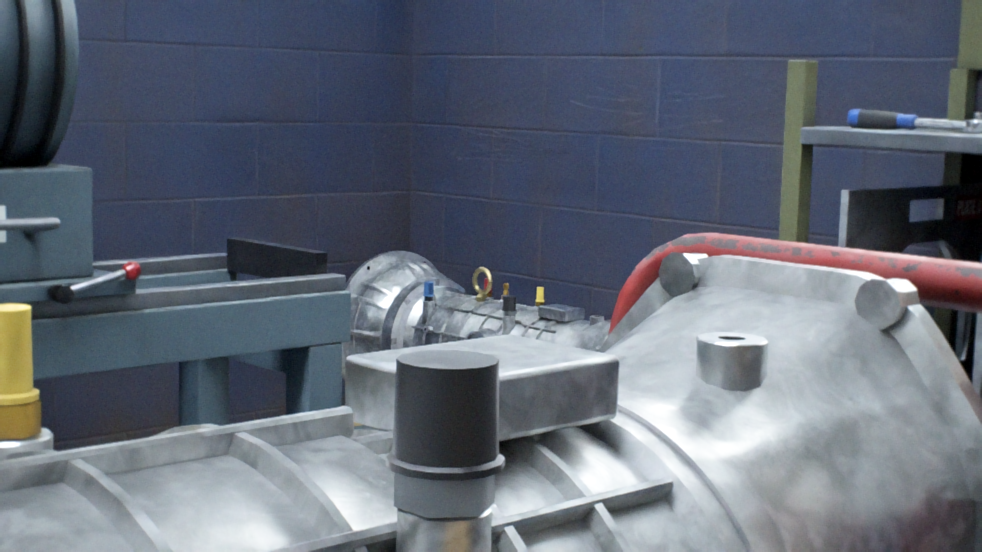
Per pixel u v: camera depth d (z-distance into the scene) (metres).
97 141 3.727
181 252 3.930
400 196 4.426
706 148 3.613
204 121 3.934
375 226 4.373
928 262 0.785
